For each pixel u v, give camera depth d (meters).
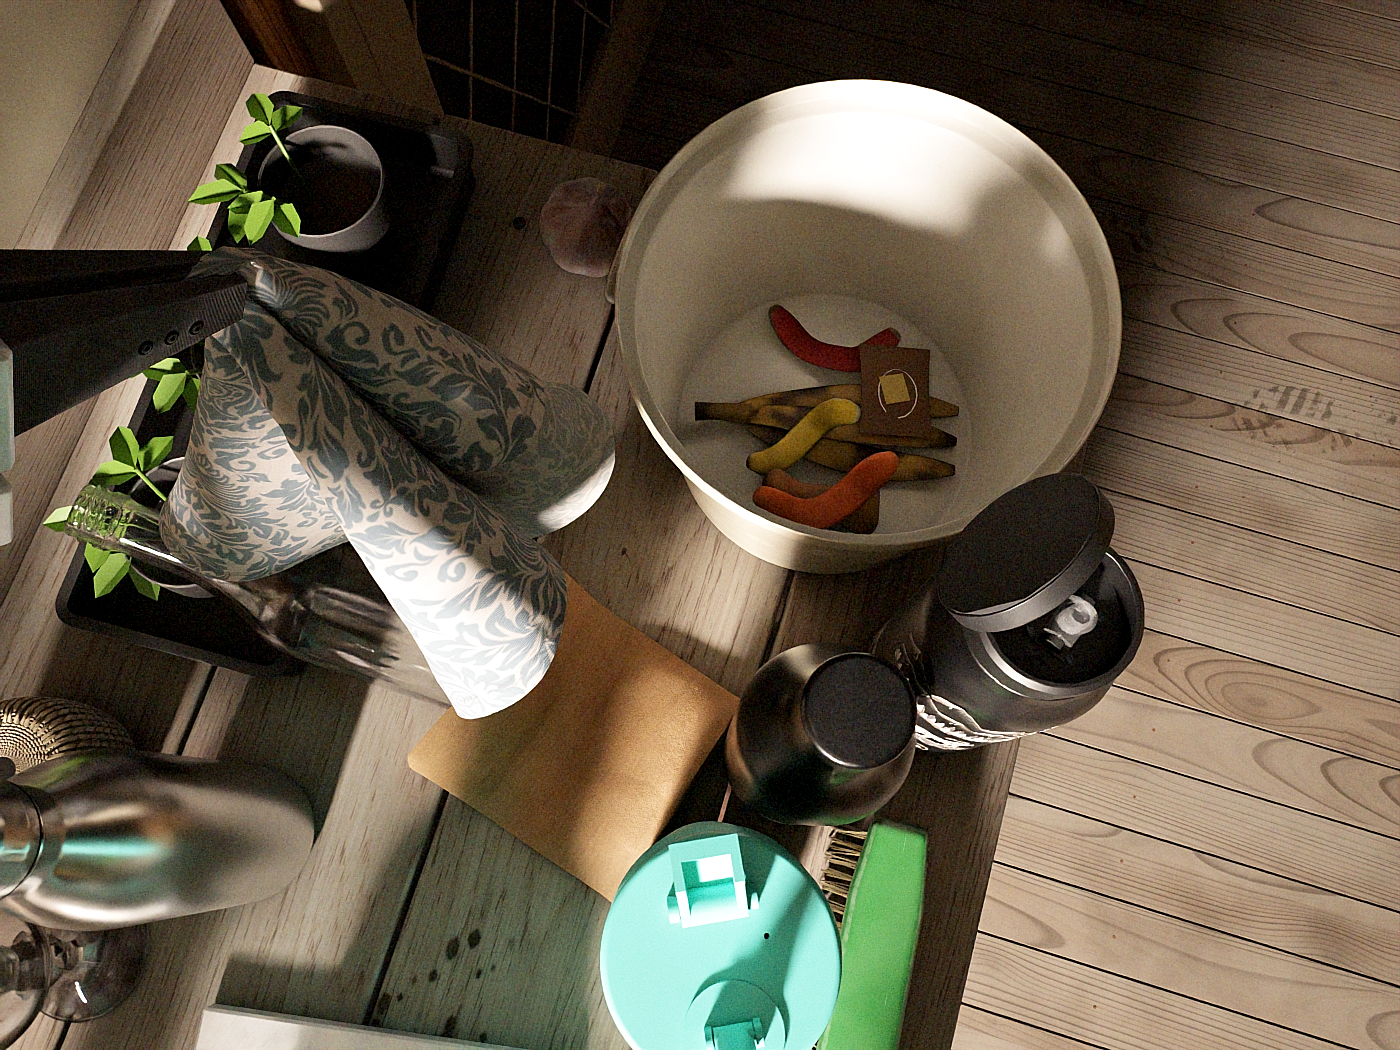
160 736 0.607
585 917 0.584
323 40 0.793
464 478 0.392
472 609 0.338
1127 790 1.455
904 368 0.642
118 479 0.566
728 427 0.651
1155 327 1.621
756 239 0.603
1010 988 1.395
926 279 0.624
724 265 0.606
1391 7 1.759
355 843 0.593
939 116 0.525
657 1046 0.320
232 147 0.699
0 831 0.346
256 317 0.262
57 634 0.622
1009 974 1.399
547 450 0.385
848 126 0.535
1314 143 1.697
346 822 0.596
